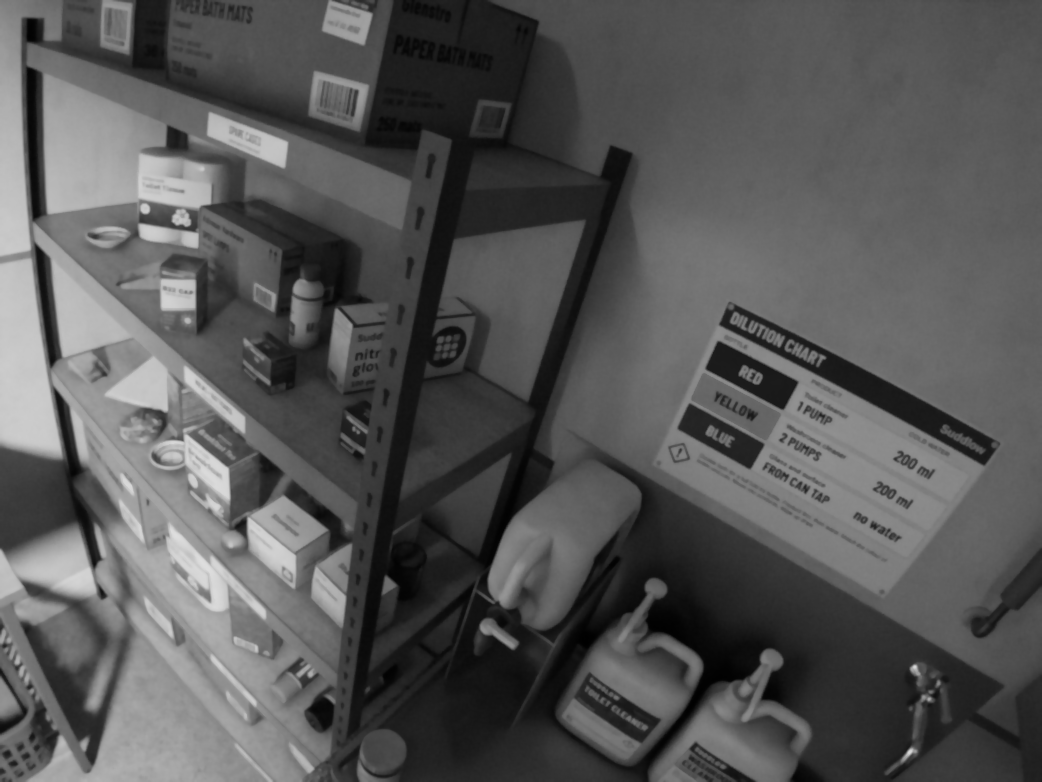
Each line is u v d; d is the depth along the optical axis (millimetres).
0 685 1327
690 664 873
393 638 1030
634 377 941
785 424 830
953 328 670
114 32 829
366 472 702
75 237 1136
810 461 826
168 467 1179
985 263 626
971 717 788
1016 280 611
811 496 840
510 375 1071
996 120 569
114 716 1520
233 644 1320
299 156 604
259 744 1483
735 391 857
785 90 689
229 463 1054
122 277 1034
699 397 890
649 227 850
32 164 1109
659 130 794
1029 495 668
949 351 681
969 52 560
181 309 920
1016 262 606
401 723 940
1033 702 687
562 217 739
